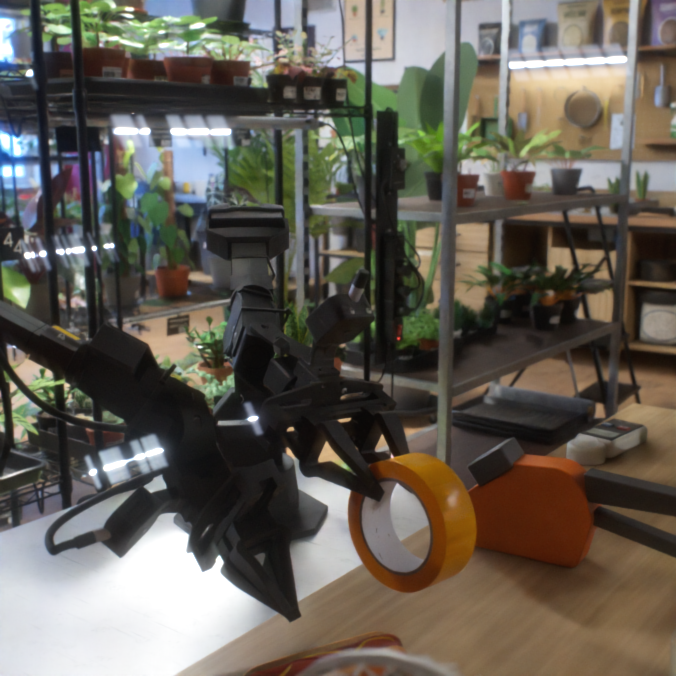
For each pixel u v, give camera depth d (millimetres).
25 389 904
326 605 936
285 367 895
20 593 1138
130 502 788
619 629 889
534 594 958
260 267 1074
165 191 3947
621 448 1374
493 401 3973
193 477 832
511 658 840
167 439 886
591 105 5975
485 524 1059
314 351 856
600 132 6025
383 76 6953
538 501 1021
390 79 6921
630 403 4911
